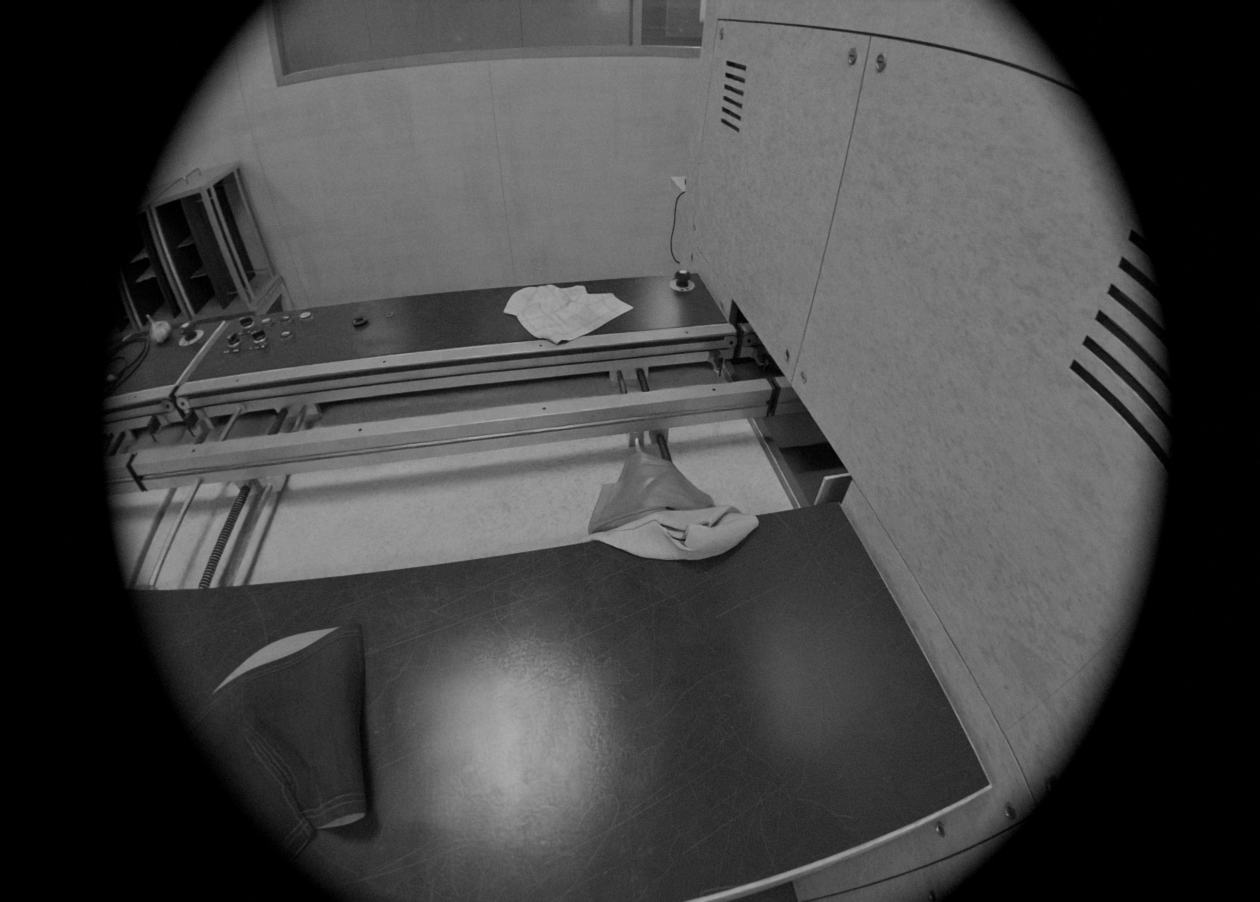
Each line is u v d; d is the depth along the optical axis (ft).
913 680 1.529
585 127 7.168
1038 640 1.169
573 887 1.122
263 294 6.936
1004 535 1.288
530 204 7.720
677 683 1.538
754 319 2.939
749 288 2.965
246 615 1.623
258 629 1.589
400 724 1.405
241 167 6.294
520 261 8.271
